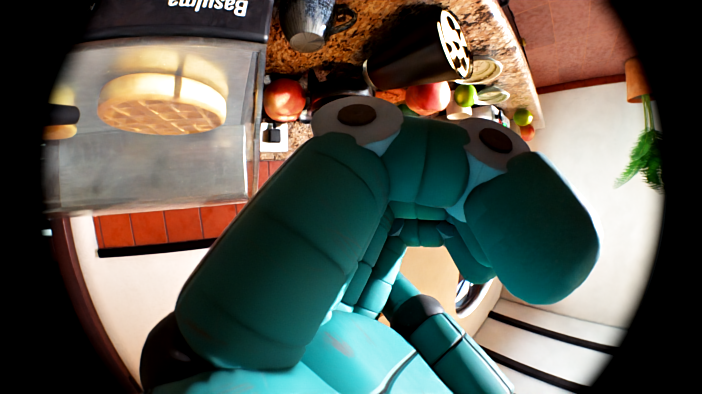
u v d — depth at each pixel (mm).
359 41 242
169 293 370
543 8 674
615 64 784
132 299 298
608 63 833
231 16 110
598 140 1279
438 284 1120
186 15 90
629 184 959
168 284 372
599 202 1303
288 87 310
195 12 93
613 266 1051
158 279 356
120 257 295
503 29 179
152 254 354
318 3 142
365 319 56
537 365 1046
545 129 1875
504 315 1947
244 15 116
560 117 1673
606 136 1182
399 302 77
